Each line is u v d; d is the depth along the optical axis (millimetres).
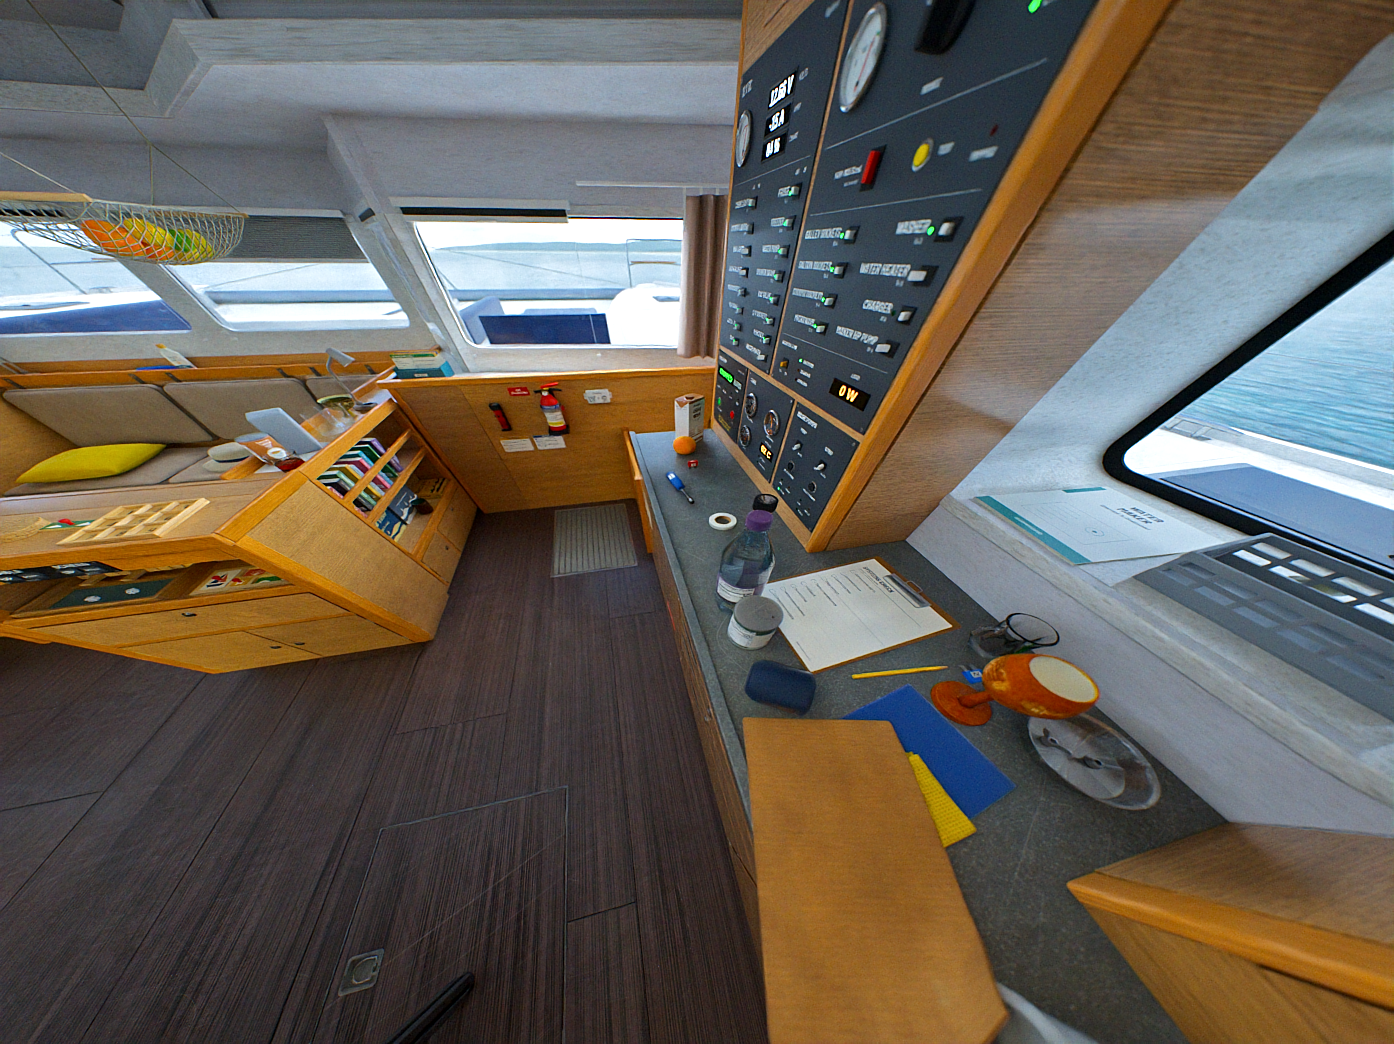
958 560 675
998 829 395
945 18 291
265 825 1002
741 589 521
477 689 1317
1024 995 306
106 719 1223
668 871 934
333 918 864
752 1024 750
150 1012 756
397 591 1295
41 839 974
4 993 773
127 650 1057
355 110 972
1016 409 499
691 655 804
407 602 1336
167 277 1617
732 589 530
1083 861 375
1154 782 402
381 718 1233
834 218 476
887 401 452
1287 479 909
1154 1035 291
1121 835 392
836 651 566
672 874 930
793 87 498
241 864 938
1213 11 222
